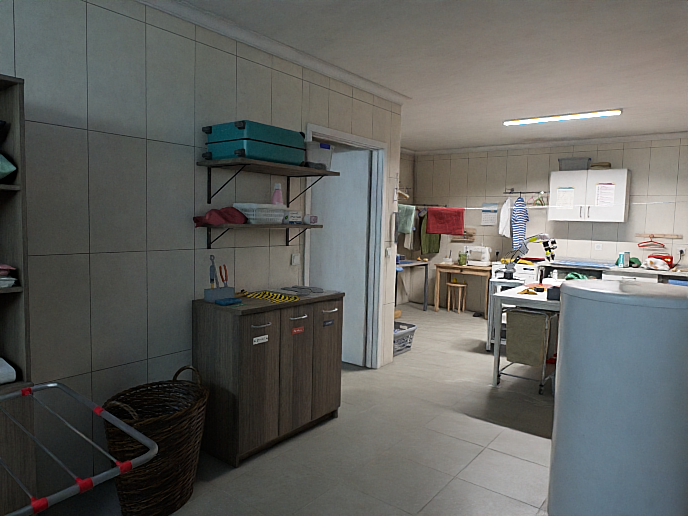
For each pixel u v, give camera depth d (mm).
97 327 2413
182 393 2563
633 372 1843
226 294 2860
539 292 4229
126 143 2467
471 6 2572
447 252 7789
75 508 2259
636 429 1850
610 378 1892
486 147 7274
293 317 2920
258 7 2653
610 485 1907
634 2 2469
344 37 3063
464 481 2587
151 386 2502
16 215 1806
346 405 3605
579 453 2000
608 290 1934
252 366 2681
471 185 7486
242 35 2981
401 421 3343
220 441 2737
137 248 2554
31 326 2175
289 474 2614
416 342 5527
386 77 3901
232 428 2664
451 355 5026
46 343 2230
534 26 2810
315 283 4893
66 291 2284
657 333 1805
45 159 2174
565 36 2946
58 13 2173
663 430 1825
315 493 2439
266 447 2897
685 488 1853
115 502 2315
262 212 2937
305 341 3023
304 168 2959
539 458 2862
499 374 4164
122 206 2473
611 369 1888
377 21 2801
